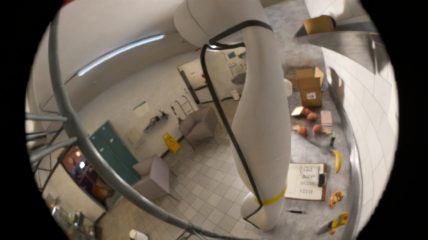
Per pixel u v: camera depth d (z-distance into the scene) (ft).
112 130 6.178
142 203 0.448
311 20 0.499
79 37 1.104
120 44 3.325
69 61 1.358
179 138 11.770
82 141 0.281
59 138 3.150
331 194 0.797
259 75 0.309
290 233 0.751
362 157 0.543
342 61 1.093
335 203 0.620
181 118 12.049
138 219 4.444
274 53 0.294
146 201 0.480
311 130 2.070
